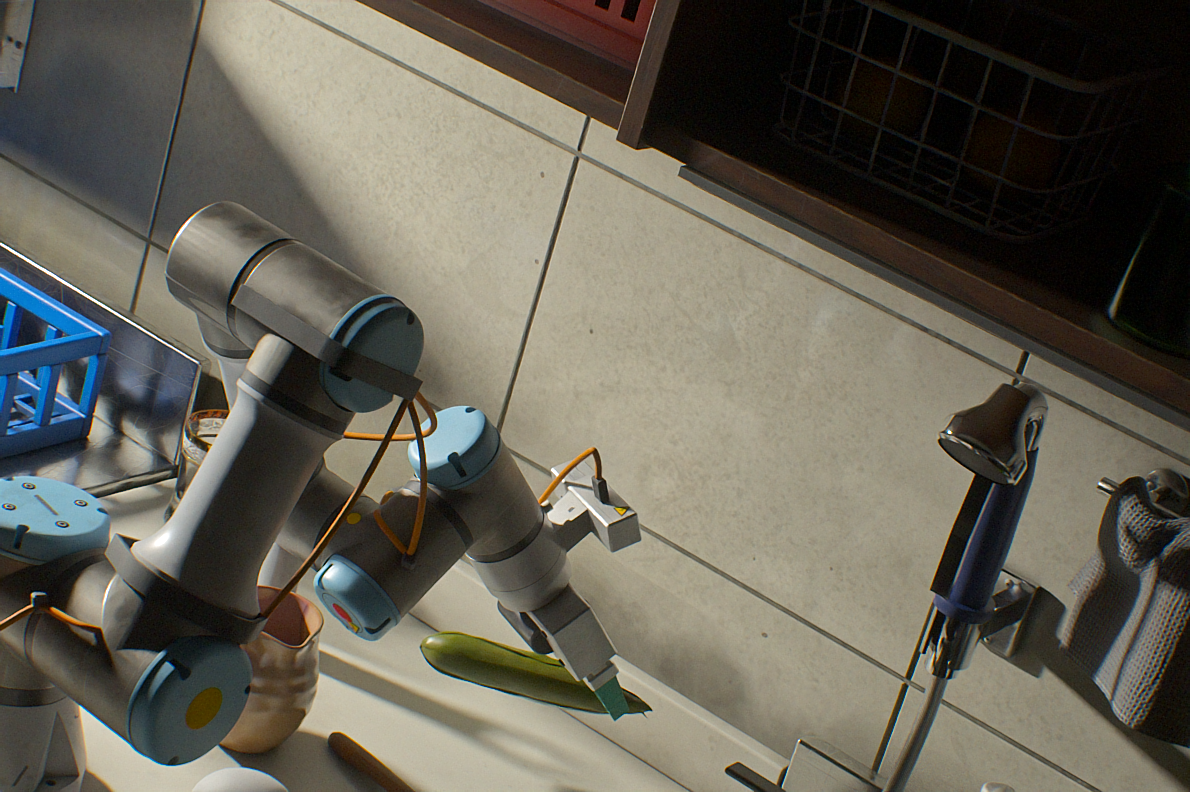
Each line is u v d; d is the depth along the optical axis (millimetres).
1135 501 1828
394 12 1826
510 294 2195
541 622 1961
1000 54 1648
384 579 1863
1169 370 1548
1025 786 1995
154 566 1724
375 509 1898
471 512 1893
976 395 1967
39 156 2479
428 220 2232
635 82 1717
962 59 1926
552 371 2183
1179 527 1818
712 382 2096
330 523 1892
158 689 1703
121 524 2266
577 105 1752
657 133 1720
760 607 2103
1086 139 1881
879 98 1747
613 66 1804
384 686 2142
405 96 2225
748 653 2117
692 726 2111
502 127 2174
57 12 2437
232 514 1729
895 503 2020
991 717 2002
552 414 2190
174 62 2366
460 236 2215
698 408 2108
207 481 1736
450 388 2246
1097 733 1954
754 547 2098
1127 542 1831
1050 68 1889
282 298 1733
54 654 1752
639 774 2126
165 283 2414
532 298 2183
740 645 2120
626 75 1793
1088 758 1962
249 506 1730
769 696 2112
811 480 2059
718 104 1779
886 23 1912
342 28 2252
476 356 2225
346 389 1713
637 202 2110
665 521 2142
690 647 2148
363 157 2261
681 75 1726
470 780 2050
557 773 2094
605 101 1739
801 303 2040
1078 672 1955
